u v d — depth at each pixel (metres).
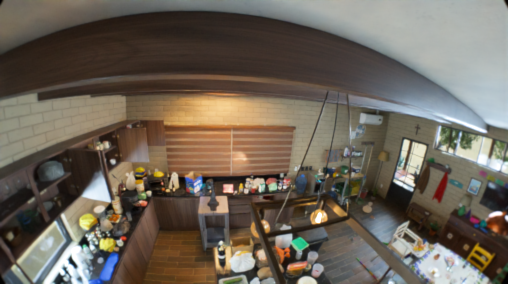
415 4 0.162
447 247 1.842
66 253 0.981
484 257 0.948
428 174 2.920
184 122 3.145
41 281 0.525
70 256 1.001
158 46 0.317
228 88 1.249
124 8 0.247
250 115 3.395
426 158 3.068
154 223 2.663
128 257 1.536
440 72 0.409
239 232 3.234
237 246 1.781
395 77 0.481
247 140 3.457
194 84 1.186
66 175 1.033
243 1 0.284
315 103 3.640
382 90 0.478
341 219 0.857
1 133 0.445
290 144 3.693
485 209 1.369
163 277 1.951
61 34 0.230
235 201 3.109
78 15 0.206
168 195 2.811
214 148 3.350
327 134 3.911
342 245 2.799
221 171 3.503
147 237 2.247
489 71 0.200
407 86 0.507
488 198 1.332
